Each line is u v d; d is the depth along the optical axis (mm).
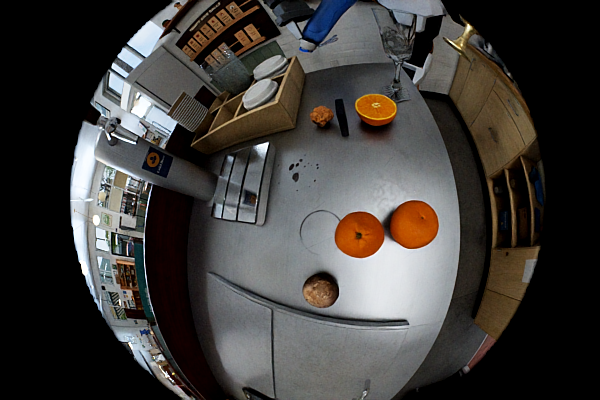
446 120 882
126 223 2342
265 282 209
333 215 200
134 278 2065
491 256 388
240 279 228
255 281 216
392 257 156
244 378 132
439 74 645
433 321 97
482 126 462
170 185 199
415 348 88
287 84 229
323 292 146
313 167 232
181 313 228
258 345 161
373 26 477
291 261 204
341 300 163
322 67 1019
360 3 279
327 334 142
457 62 365
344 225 150
